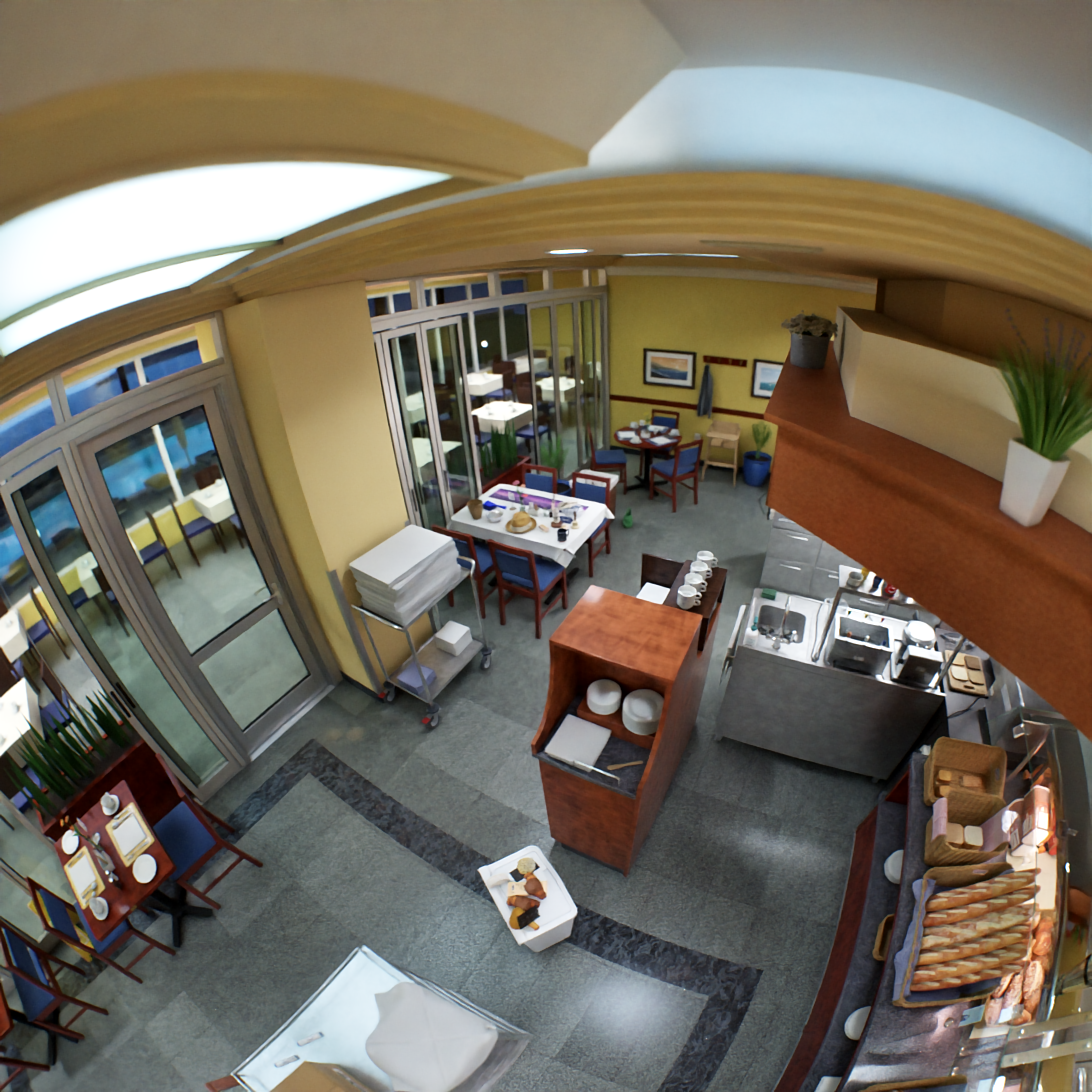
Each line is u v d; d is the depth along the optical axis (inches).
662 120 36.84
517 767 112.37
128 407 69.27
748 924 72.13
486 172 27.53
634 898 80.95
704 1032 52.49
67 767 65.10
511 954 70.82
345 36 10.27
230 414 91.57
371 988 33.96
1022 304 41.04
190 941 58.30
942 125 22.95
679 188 35.10
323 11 8.53
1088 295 21.12
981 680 76.34
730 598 167.12
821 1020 44.25
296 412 89.79
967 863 44.56
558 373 222.80
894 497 50.01
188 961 53.11
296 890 78.56
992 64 10.30
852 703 87.67
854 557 58.03
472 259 76.56
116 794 64.42
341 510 106.65
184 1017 37.92
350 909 76.79
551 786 77.33
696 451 216.89
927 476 44.84
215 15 5.51
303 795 101.81
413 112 15.70
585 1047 52.34
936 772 63.99
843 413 65.33
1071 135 11.36
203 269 50.08
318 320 88.43
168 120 8.27
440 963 68.20
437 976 65.53
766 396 234.69
